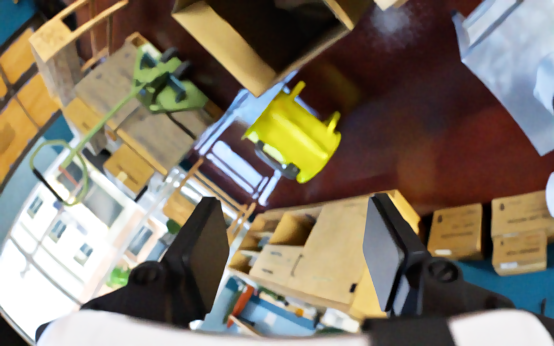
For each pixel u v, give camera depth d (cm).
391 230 7.6
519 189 111.8
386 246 7.7
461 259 137.8
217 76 163.4
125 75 154.8
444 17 76.2
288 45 83.6
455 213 148.6
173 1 125.8
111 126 143.2
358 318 121.7
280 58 79.9
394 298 7.1
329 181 199.5
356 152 159.4
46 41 99.8
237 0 73.4
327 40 53.6
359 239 150.2
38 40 95.7
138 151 151.3
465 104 98.3
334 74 122.6
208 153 265.9
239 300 278.2
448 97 100.7
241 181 281.2
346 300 123.3
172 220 259.7
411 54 95.2
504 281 107.0
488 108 92.8
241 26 72.4
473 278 126.0
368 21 93.3
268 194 273.9
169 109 162.6
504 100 51.8
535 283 88.2
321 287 144.1
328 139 127.6
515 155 99.9
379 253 8.4
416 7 79.1
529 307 82.2
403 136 131.3
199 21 63.5
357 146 154.8
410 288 6.1
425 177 145.8
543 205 96.5
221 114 191.1
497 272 109.8
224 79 162.7
